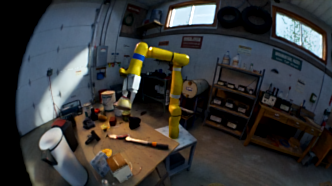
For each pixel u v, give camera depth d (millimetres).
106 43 1910
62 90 1070
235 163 1391
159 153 560
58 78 859
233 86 1830
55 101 891
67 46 786
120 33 2126
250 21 1493
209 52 2191
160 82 3125
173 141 685
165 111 2655
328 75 840
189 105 2854
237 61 1694
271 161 1408
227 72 2159
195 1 1779
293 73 1430
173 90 771
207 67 2333
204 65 2350
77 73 1406
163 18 2374
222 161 1418
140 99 3114
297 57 1260
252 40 1660
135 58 442
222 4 1573
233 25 1657
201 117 2682
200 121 2481
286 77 1547
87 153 354
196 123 2366
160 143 602
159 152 567
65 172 272
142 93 2987
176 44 2493
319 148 1123
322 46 736
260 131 1766
